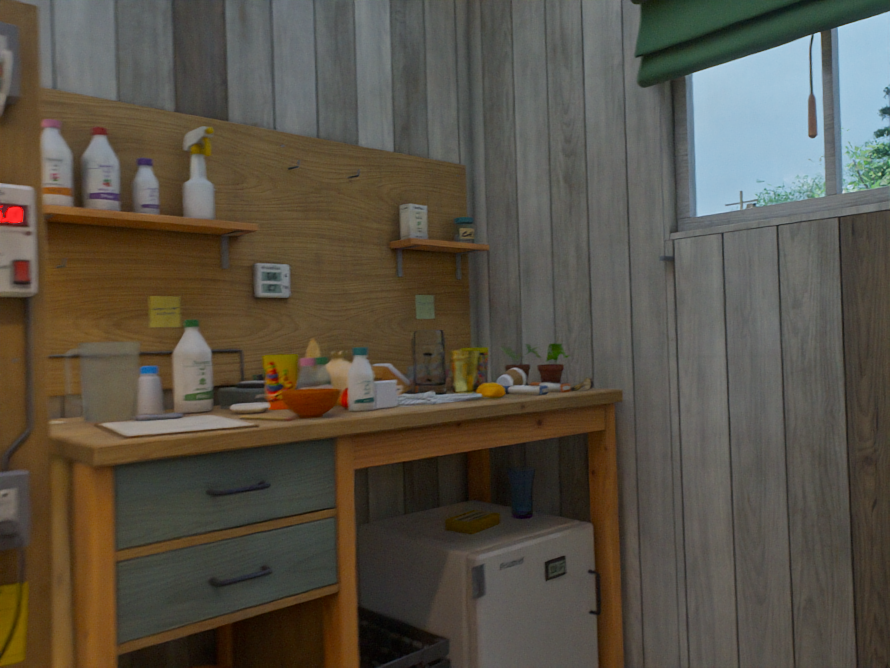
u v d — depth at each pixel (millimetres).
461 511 2334
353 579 1549
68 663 1341
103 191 1715
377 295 2325
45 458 1309
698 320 2013
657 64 1999
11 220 1247
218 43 2028
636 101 2146
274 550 1440
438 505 2489
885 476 1687
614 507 2134
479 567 1829
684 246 2041
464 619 1872
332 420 1495
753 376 1904
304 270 2158
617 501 2144
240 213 2034
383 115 2385
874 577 1707
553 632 2008
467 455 2544
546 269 2397
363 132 2332
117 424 1483
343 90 2288
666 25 1985
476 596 1826
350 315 2257
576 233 2308
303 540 1481
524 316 2468
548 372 2202
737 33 1850
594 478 2158
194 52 1983
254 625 1823
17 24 1303
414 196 2435
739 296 1929
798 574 1830
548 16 2380
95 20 1823
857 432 1728
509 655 1897
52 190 1647
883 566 1693
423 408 1687
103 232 1801
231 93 2047
